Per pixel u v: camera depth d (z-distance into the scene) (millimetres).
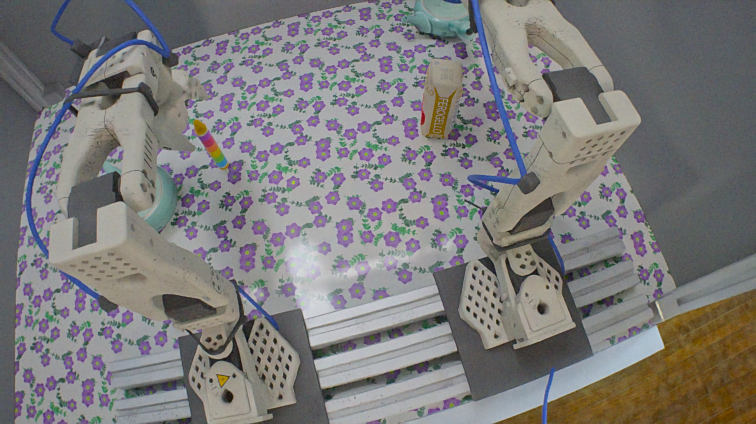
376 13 630
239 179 513
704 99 344
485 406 407
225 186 509
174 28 575
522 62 225
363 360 402
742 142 311
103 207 186
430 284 458
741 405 1094
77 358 420
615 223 484
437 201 498
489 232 353
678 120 389
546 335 330
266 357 376
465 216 490
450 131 519
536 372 383
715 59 316
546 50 253
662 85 398
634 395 1137
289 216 492
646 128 445
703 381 1136
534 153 244
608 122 208
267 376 369
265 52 599
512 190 274
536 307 340
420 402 381
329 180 510
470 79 573
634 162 484
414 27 617
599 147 217
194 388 363
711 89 331
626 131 207
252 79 578
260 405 324
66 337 429
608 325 410
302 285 459
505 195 288
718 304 1240
